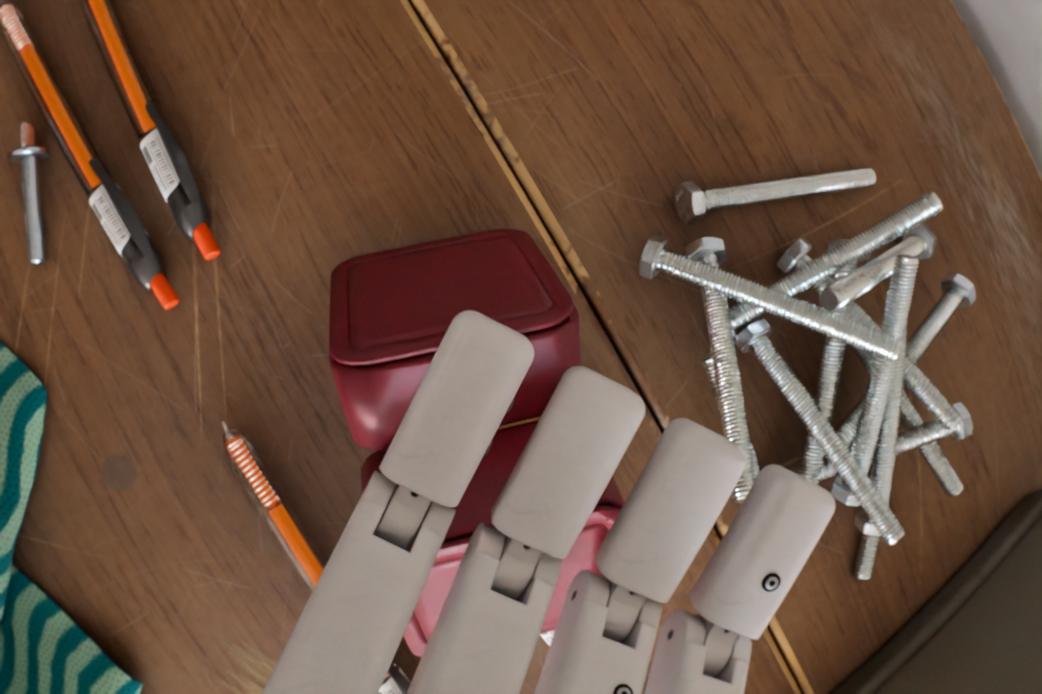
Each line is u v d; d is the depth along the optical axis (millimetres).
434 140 206
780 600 103
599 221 214
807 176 218
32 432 176
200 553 190
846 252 191
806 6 230
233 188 195
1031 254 247
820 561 224
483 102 209
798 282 198
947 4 244
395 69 204
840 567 225
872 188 232
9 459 172
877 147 233
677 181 218
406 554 95
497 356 97
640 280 215
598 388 99
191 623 188
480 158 208
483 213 208
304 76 200
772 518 102
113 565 185
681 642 103
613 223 214
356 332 150
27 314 183
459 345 97
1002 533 232
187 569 189
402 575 93
